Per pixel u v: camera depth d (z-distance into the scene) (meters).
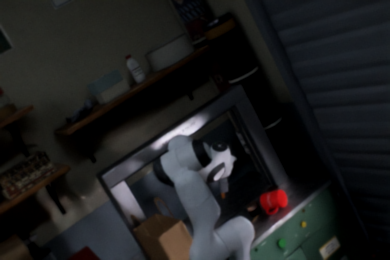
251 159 3.151
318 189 2.444
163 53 2.715
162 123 2.971
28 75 2.657
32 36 2.664
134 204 2.372
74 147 2.759
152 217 2.377
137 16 2.904
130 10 2.887
